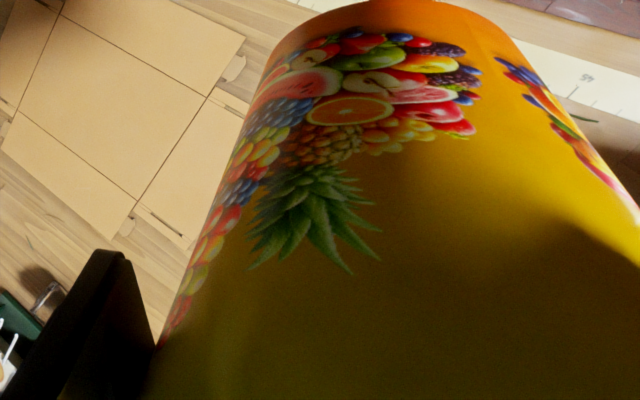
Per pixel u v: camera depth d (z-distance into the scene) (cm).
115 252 7.8
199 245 8.4
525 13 22.5
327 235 6.0
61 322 6.5
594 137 21.6
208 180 33.6
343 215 6.1
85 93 39.6
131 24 36.0
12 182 47.0
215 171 33.2
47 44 41.5
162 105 35.2
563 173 6.0
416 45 9.0
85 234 41.8
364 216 5.9
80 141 40.6
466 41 9.0
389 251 5.4
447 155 6.4
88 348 6.2
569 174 6.0
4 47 45.0
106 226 40.0
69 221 42.9
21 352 47.8
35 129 43.8
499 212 5.4
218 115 32.5
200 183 34.0
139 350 7.7
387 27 9.9
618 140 21.2
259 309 5.6
